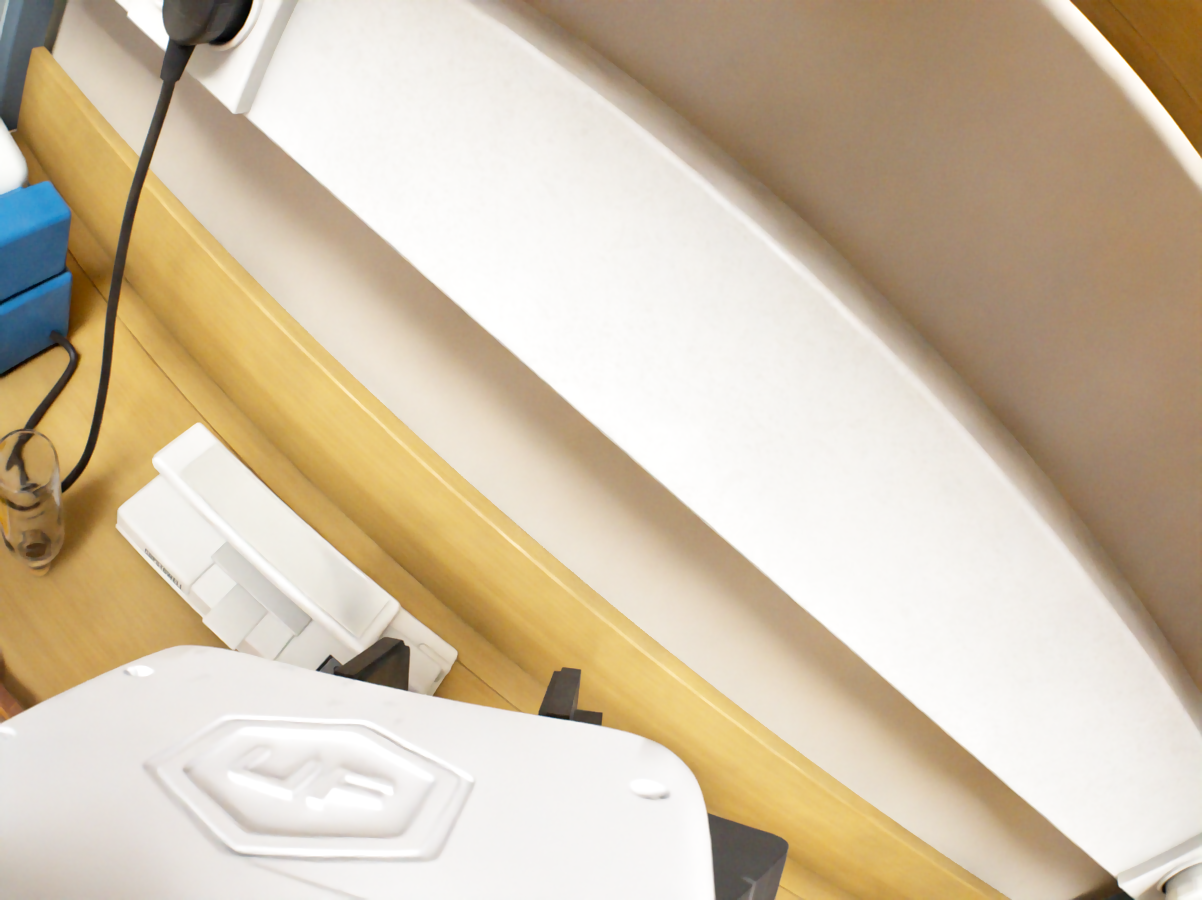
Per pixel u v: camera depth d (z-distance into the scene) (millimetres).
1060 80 227
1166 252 241
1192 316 248
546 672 450
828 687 423
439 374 409
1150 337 261
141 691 82
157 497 340
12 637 250
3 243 257
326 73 216
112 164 382
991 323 290
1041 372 291
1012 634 230
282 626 348
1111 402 283
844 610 250
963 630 236
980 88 244
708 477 243
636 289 219
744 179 226
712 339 219
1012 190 259
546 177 211
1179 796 235
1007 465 214
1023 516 208
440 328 393
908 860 436
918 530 224
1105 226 249
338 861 55
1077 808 259
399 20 198
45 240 290
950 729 260
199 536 345
